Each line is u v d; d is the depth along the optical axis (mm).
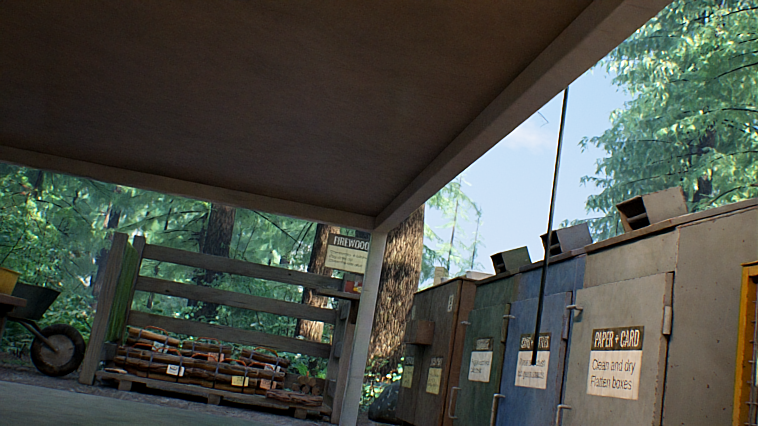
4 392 1619
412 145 1378
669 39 25909
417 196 1588
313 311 6558
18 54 1246
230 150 1623
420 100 1151
